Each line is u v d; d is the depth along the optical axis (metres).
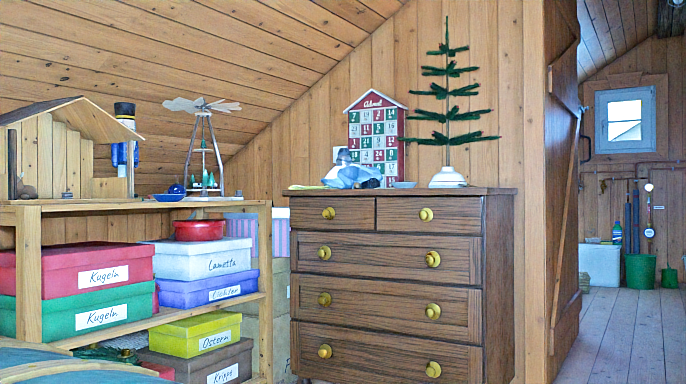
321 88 2.525
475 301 1.722
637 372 2.377
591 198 5.023
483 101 2.137
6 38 1.466
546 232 2.037
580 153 5.069
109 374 0.804
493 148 2.117
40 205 1.295
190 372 1.760
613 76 4.898
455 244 1.755
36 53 1.563
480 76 2.142
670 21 4.271
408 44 2.300
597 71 4.978
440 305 1.790
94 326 1.468
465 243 1.738
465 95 2.017
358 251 1.947
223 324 1.934
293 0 1.920
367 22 2.290
